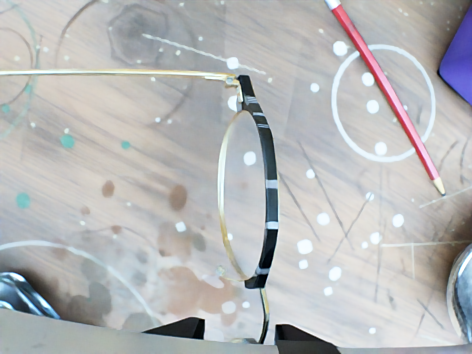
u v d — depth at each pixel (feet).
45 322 0.207
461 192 0.834
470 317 0.813
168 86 0.742
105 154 0.740
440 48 0.796
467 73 0.678
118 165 0.745
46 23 0.702
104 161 0.741
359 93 0.784
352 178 0.799
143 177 0.752
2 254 0.733
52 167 0.730
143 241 0.764
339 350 0.205
